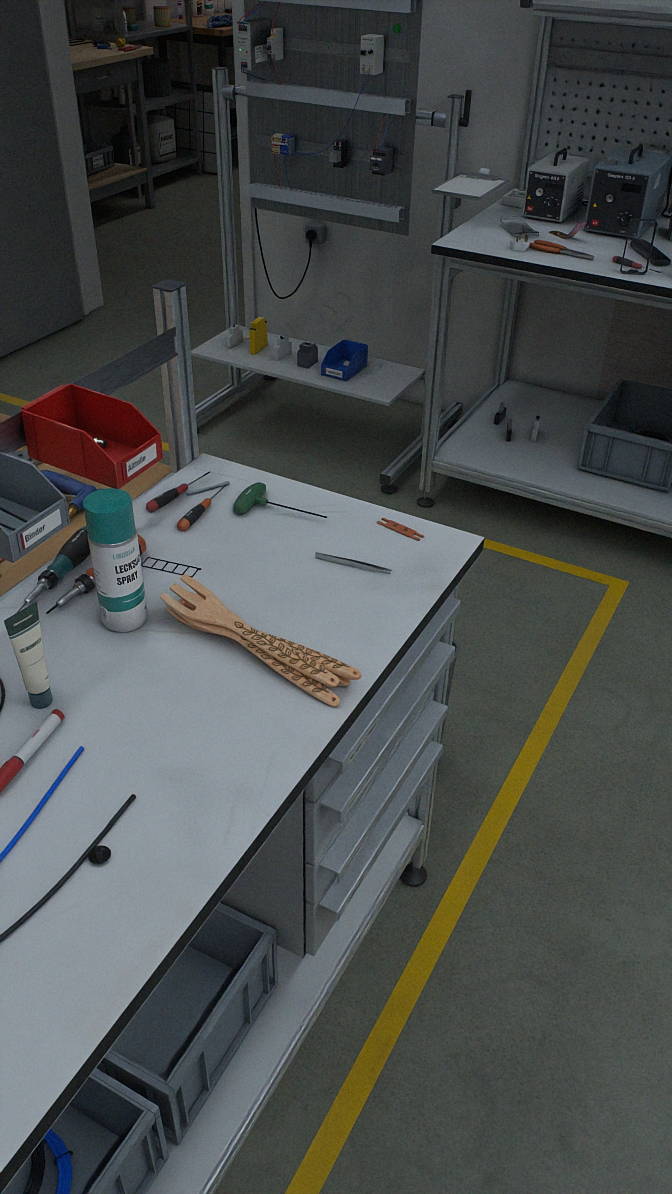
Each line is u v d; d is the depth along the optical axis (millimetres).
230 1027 1531
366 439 3708
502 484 3128
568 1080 1760
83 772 1147
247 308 4106
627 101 2973
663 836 2209
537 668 2665
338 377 3343
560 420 3429
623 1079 1763
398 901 2057
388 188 3131
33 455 1361
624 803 2285
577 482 3084
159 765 1158
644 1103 1730
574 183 2936
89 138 6247
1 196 3963
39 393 3974
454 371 3802
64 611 1391
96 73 5346
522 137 3209
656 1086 1754
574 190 2960
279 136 3181
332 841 1462
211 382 4088
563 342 3521
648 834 2213
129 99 5945
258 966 1566
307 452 3618
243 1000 1549
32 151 4030
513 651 2721
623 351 3431
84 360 4243
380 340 3889
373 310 3831
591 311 3410
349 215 3248
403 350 3863
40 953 956
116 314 4679
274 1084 1567
